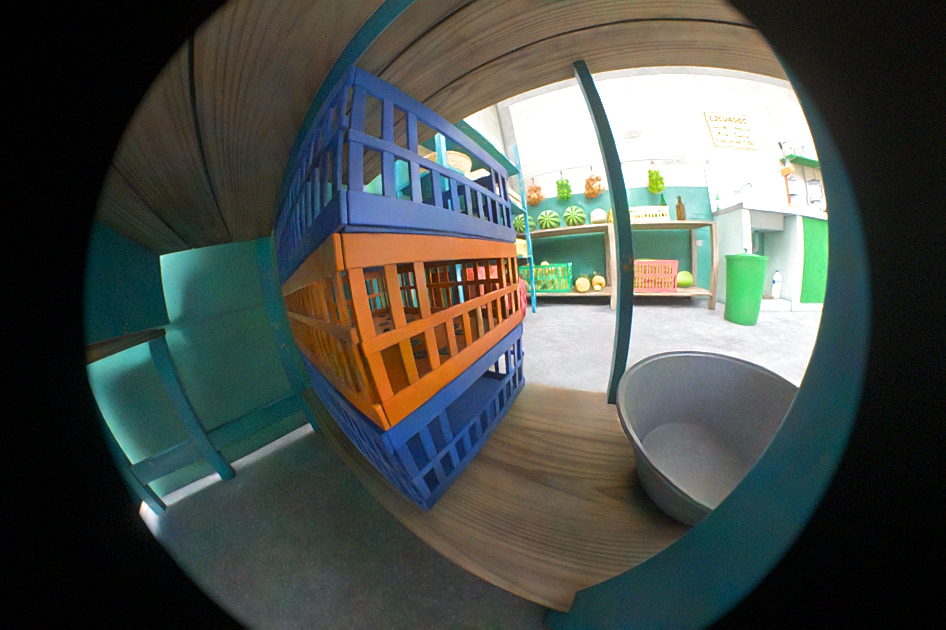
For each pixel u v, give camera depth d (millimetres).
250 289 369
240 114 56
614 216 260
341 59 72
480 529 146
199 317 231
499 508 171
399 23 100
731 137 592
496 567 99
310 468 324
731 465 90
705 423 170
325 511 223
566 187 1677
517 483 205
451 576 142
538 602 57
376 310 625
